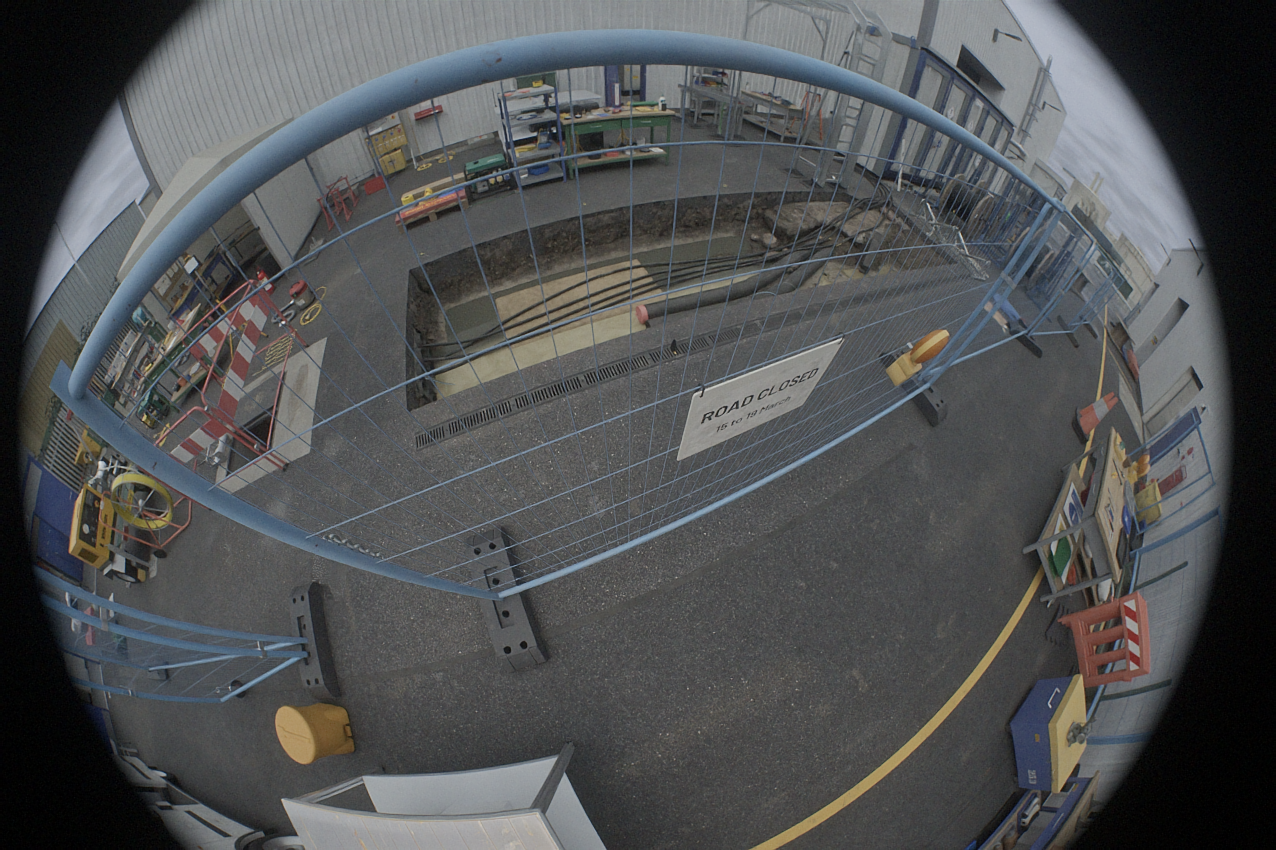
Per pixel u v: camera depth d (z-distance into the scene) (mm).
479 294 3766
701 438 884
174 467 224
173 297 2441
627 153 4190
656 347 2581
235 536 1763
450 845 540
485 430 2252
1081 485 1636
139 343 2522
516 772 1110
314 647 1371
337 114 122
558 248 3842
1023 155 5361
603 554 1697
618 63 179
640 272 3875
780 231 4261
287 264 3540
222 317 176
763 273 3697
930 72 2661
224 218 3370
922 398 2263
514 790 1057
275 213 3099
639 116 3643
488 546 1755
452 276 3573
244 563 1668
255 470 2070
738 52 181
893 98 230
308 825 406
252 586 1593
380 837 491
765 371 729
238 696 1053
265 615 1508
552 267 3930
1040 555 1460
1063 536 1237
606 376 2588
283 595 1608
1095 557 908
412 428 2264
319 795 628
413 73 128
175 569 1468
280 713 928
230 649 791
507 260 3670
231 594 1520
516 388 2413
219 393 2539
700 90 5064
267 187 2774
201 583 1489
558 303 3622
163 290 2191
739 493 1841
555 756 1183
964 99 3082
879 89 220
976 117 3451
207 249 3308
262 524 398
